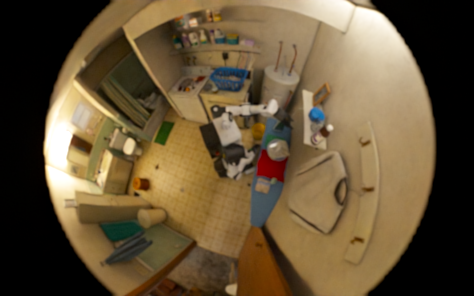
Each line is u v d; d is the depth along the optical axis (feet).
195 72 5.719
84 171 2.609
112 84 3.224
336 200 1.260
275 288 0.859
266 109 2.558
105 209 2.140
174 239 4.389
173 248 3.561
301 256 1.385
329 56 1.943
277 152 3.705
